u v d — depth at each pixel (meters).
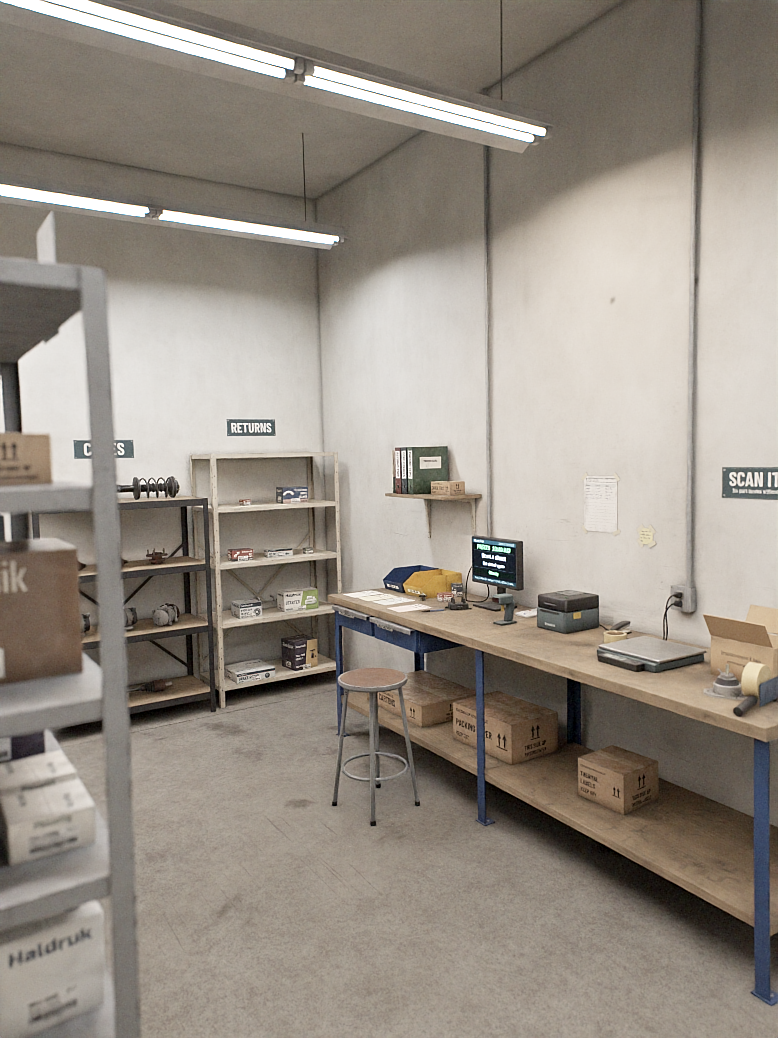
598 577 3.946
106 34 2.634
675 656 3.104
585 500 3.985
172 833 3.732
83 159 5.317
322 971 2.722
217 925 3.000
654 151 3.525
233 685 5.587
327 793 4.117
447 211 4.810
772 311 3.103
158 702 5.265
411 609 4.371
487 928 2.940
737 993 2.588
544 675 4.325
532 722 3.866
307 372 6.278
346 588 6.198
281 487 5.869
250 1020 2.504
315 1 3.557
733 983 2.635
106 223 5.413
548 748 3.939
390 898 3.146
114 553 1.112
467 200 4.643
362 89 3.093
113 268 5.451
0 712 1.062
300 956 2.805
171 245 5.653
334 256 6.036
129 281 5.511
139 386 5.584
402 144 5.175
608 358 3.808
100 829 1.275
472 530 4.763
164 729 5.149
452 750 4.008
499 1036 2.413
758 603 3.225
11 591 1.184
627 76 3.628
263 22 3.717
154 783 4.305
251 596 6.124
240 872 3.369
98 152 5.227
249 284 5.980
